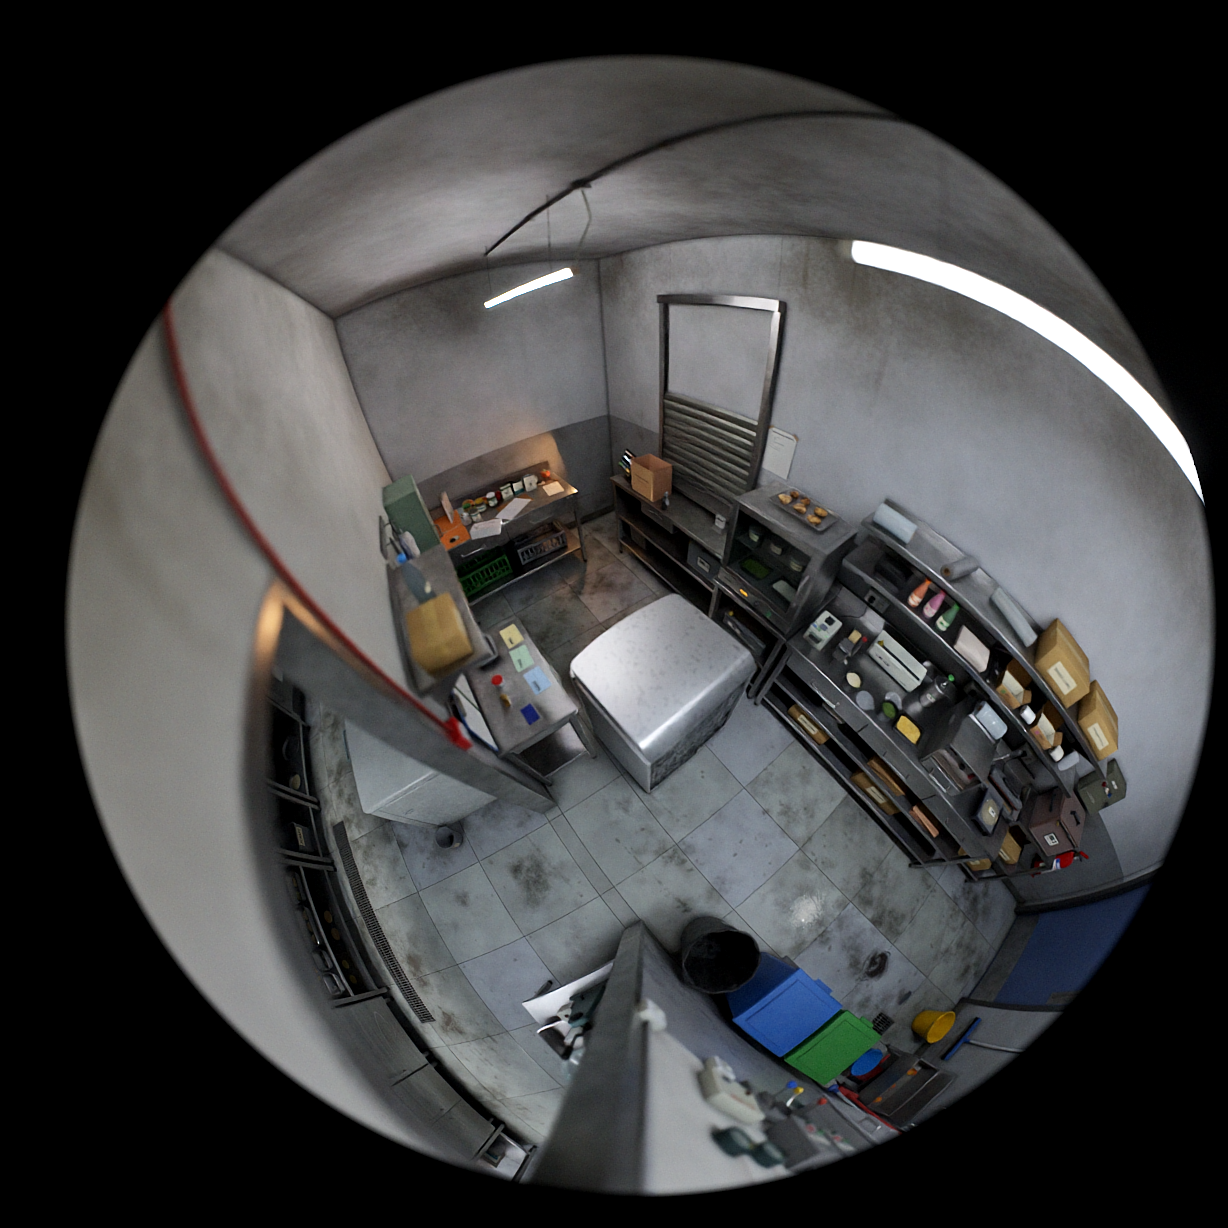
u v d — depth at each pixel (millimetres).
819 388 1350
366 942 1172
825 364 1231
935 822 1316
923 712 1450
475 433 2407
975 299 412
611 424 3122
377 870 1579
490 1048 816
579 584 3260
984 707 1059
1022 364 430
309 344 605
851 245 214
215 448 181
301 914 902
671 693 1484
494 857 1777
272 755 1843
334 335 1024
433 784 1409
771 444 1827
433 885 1594
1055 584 723
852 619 1866
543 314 1952
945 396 839
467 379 2028
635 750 1417
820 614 1894
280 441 423
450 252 818
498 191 363
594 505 3799
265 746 206
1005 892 1062
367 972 935
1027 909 753
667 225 915
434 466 2367
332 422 882
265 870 114
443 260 905
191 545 146
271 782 1354
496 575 3047
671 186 461
